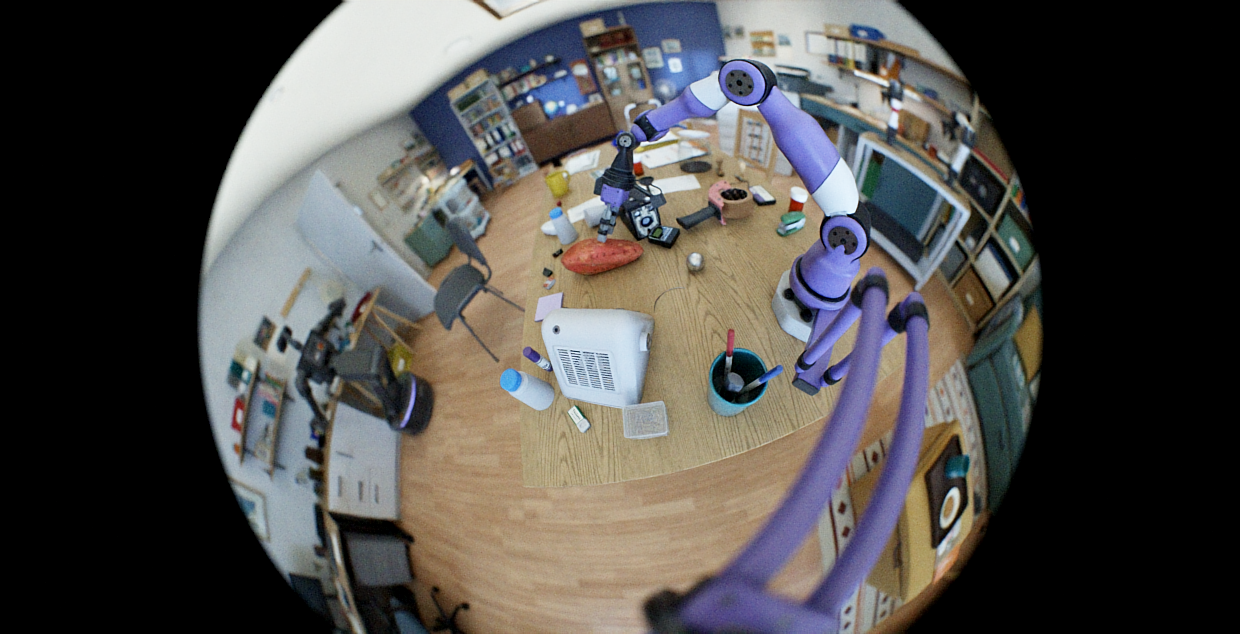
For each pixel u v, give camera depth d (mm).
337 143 850
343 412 886
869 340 77
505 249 2291
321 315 1047
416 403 1286
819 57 849
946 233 455
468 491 1042
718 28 1716
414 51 604
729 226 551
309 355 573
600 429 384
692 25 1738
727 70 150
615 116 3074
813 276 278
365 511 670
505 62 2010
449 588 619
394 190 2057
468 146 3106
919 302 74
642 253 577
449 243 2838
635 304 501
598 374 397
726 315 429
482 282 1241
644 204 523
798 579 411
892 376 704
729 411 291
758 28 1174
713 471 852
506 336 1603
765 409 322
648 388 400
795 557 492
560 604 593
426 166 2629
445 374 1603
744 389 305
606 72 2548
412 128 2212
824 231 222
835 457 53
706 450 319
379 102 966
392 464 1155
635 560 704
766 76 132
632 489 902
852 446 53
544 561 757
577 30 1790
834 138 1267
